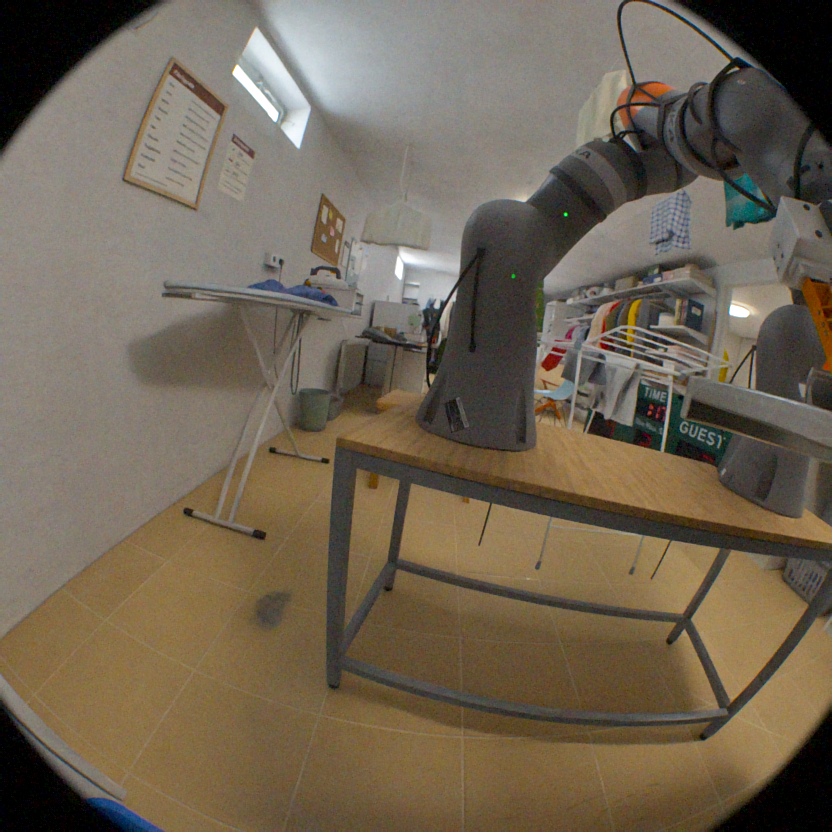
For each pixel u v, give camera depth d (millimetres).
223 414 1571
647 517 400
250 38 749
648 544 1539
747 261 1951
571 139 1473
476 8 637
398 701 660
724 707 449
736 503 456
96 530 788
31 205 342
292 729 528
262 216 1455
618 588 1173
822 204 87
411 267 6870
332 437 2443
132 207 686
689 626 771
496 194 2596
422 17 726
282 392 2264
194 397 1307
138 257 795
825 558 307
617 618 999
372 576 1117
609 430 2208
